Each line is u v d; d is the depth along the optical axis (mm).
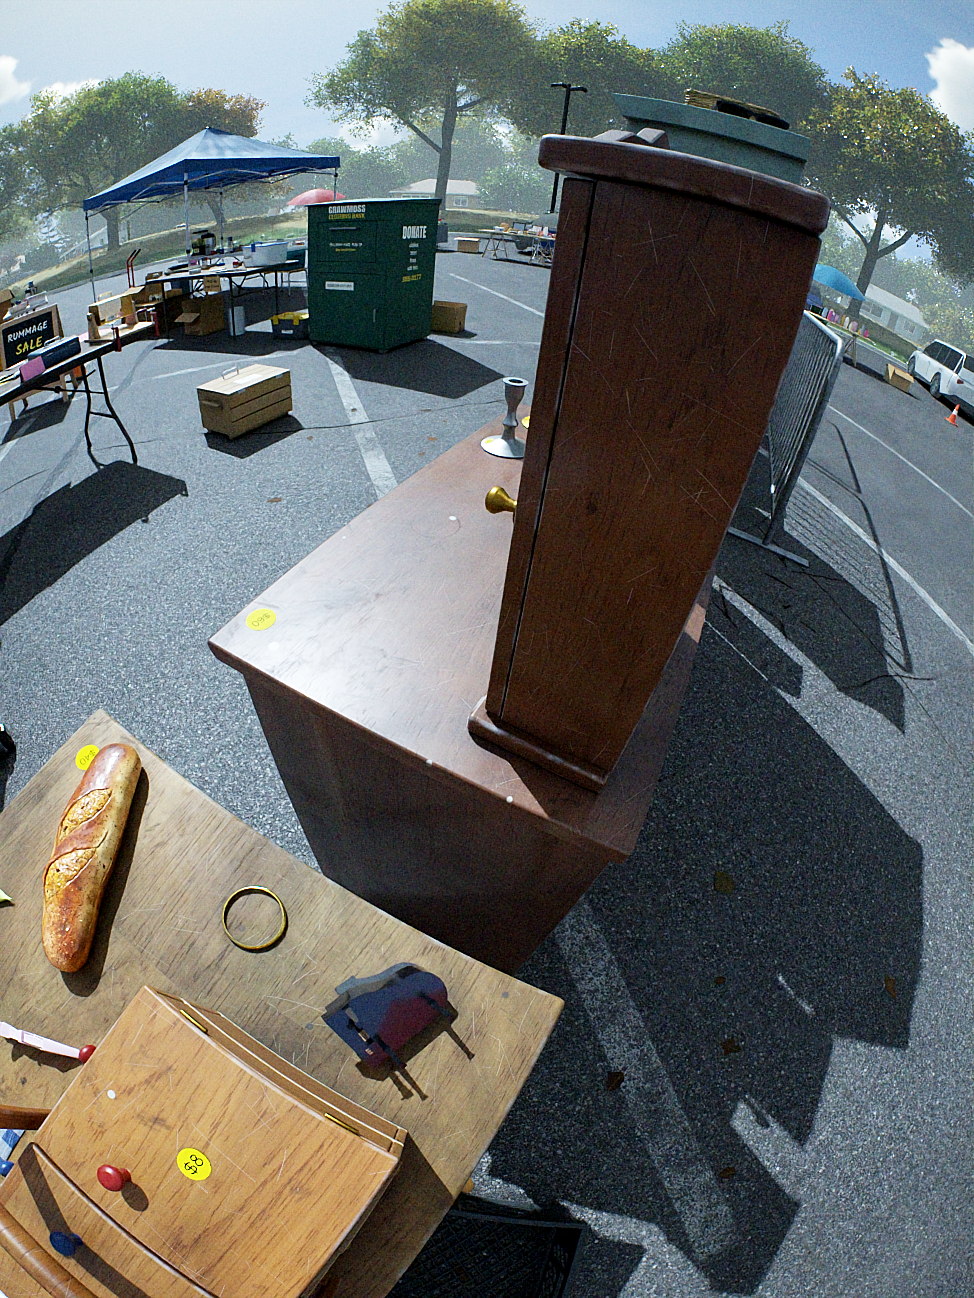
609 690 385
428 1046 367
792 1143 721
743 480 244
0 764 1207
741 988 1028
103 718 550
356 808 672
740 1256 517
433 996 377
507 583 371
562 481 300
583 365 248
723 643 1860
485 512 741
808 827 1347
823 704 1693
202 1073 221
